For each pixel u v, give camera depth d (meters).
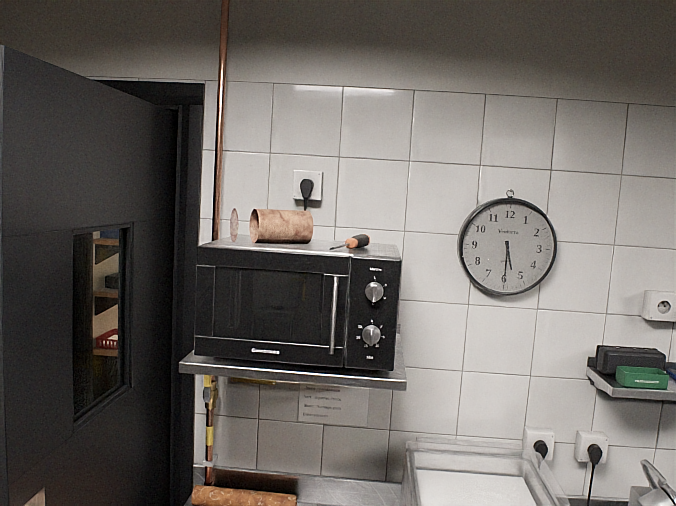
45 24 1.638
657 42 1.531
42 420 1.055
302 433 1.721
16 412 0.971
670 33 1.526
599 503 1.665
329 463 1.726
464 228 1.581
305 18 1.588
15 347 0.960
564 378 1.651
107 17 1.624
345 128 1.614
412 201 1.624
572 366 1.644
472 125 1.590
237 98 1.625
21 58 0.919
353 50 1.589
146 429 1.583
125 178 1.351
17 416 0.975
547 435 1.624
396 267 1.229
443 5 1.559
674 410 1.638
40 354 1.038
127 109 1.334
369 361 1.256
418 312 1.657
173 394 1.733
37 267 1.012
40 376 1.041
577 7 1.535
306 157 1.630
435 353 1.667
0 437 0.940
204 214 1.668
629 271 1.604
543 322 1.636
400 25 1.573
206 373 1.269
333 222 1.645
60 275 1.092
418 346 1.668
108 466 1.351
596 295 1.618
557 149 1.581
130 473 1.485
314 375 1.253
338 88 1.603
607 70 1.548
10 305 0.939
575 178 1.586
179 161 1.653
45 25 1.638
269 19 1.594
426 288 1.648
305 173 1.589
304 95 1.611
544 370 1.651
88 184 1.177
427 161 1.609
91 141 1.176
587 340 1.633
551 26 1.546
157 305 1.614
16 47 1.651
